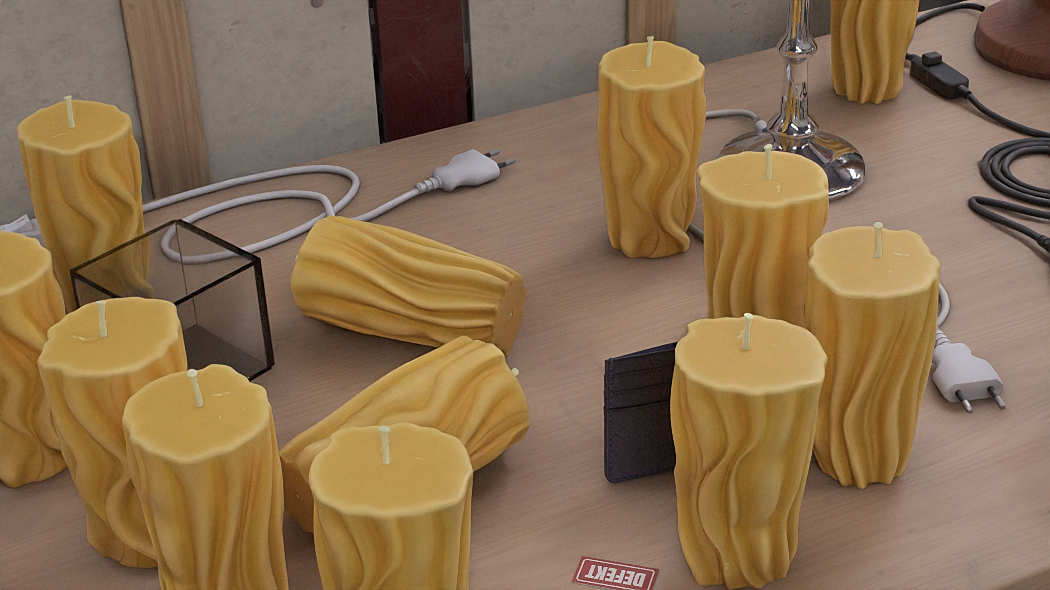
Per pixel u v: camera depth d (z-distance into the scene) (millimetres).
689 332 802
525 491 907
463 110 1341
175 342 814
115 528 841
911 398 870
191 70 1217
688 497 829
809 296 857
